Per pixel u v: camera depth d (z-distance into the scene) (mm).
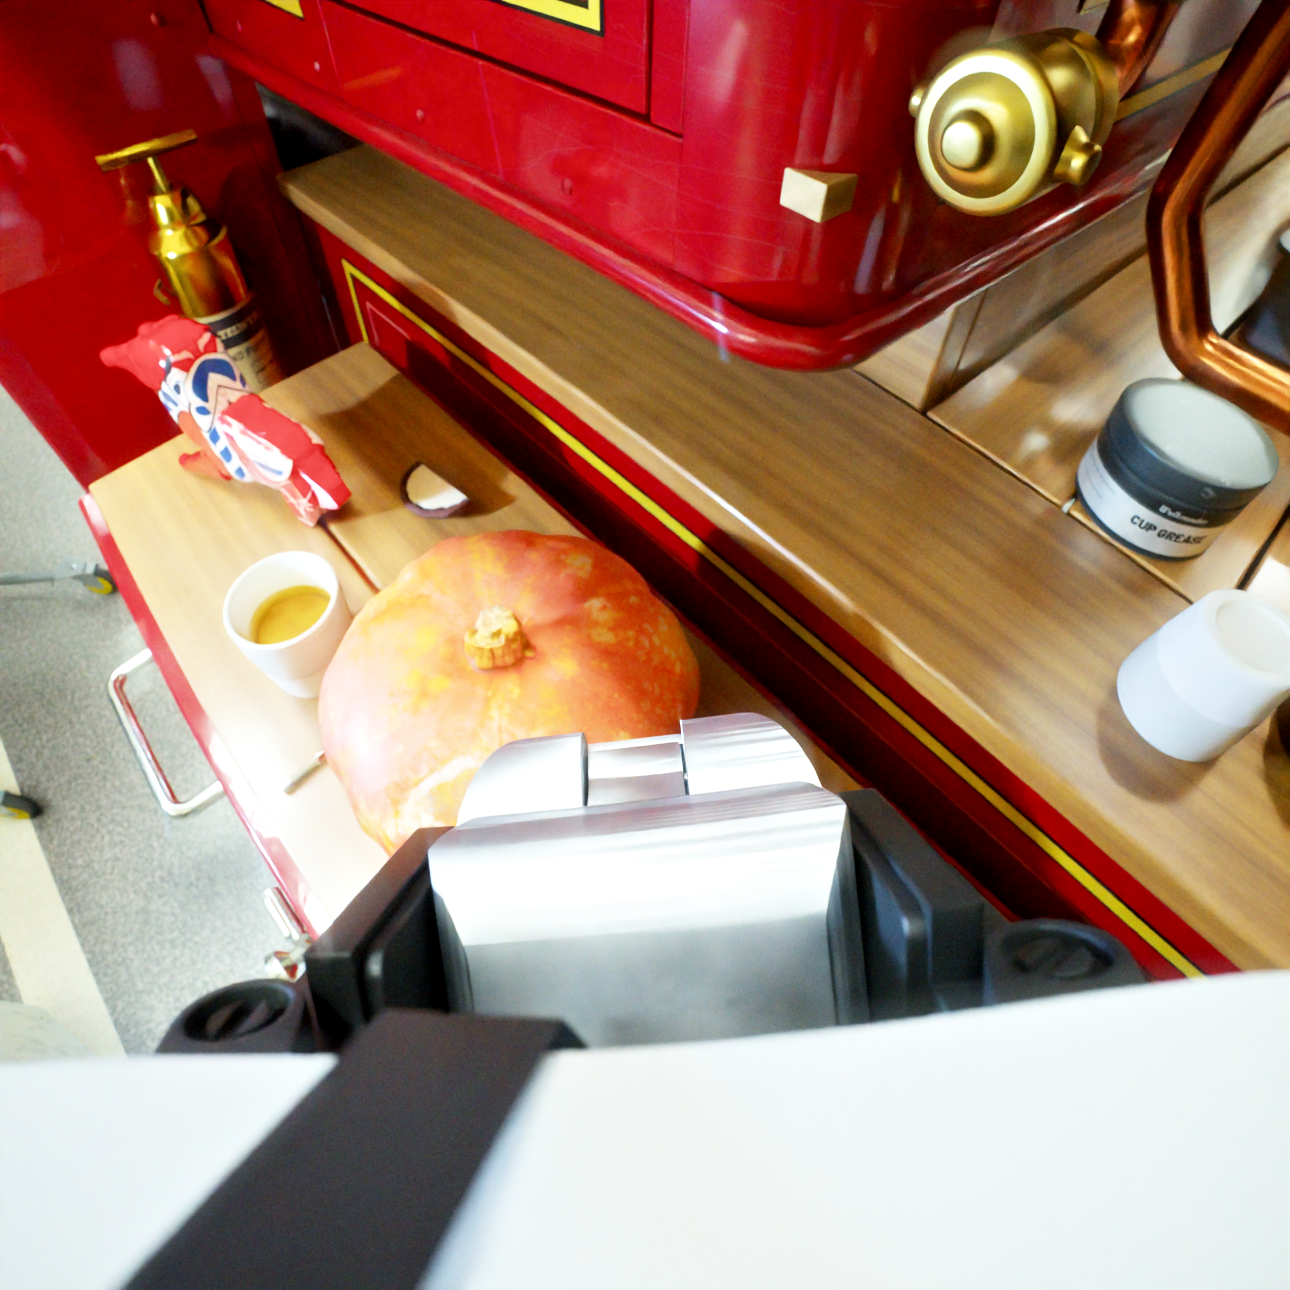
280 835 368
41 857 1135
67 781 1214
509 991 76
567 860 80
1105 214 399
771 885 77
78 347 622
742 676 443
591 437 497
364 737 306
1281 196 684
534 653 318
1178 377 491
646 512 498
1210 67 391
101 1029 994
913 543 390
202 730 414
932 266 311
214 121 583
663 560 518
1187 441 356
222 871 1141
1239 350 419
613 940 76
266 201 659
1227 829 300
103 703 1306
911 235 284
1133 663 331
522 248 554
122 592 471
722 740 96
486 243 559
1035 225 359
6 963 1039
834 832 79
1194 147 369
